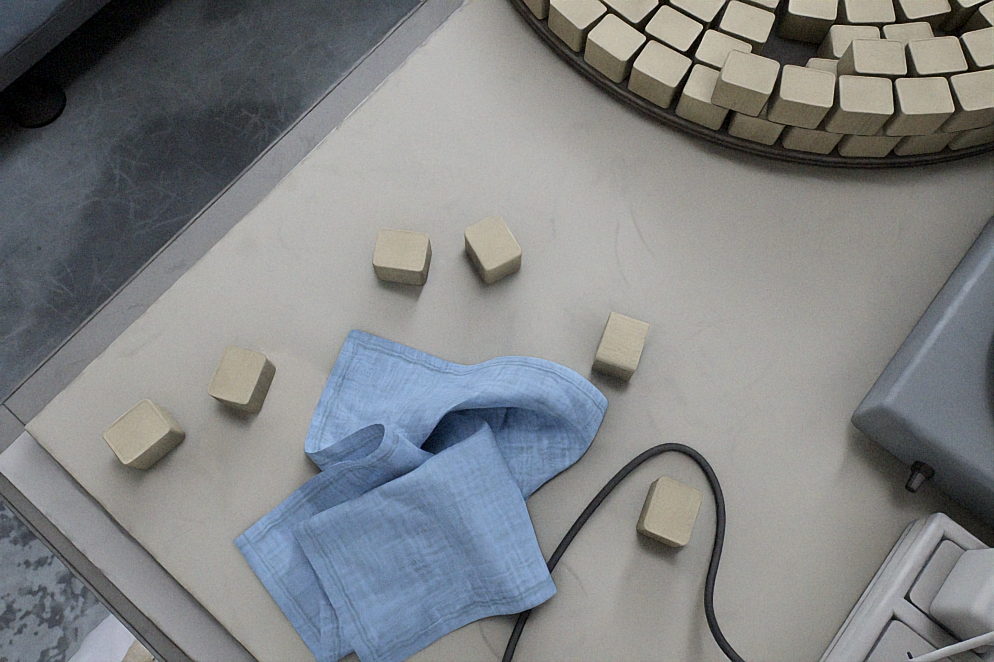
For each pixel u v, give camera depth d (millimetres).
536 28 549
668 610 435
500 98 539
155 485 457
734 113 505
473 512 416
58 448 463
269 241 505
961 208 513
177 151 1542
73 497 470
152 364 479
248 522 450
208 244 531
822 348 483
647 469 460
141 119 1565
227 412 470
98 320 514
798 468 460
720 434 466
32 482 473
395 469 423
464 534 417
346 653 422
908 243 505
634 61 521
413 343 484
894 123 477
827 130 488
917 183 519
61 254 1473
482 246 477
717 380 477
